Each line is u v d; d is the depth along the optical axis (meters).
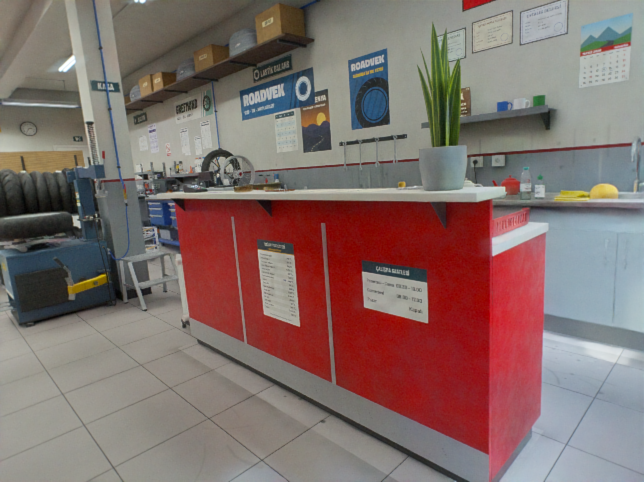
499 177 3.310
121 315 3.710
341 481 1.576
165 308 3.824
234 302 2.446
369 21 3.946
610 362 2.315
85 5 3.730
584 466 1.568
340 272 1.751
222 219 2.383
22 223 3.487
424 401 1.542
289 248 1.975
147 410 2.153
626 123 2.667
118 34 5.914
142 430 1.983
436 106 1.261
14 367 2.782
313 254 1.857
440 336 1.443
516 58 3.071
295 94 4.853
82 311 3.905
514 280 1.420
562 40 2.843
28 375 2.649
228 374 2.480
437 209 1.307
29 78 7.896
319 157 4.747
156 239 6.504
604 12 2.652
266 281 2.164
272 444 1.817
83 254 3.849
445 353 1.440
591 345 2.532
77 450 1.868
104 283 3.915
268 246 2.097
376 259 1.594
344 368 1.836
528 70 3.027
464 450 1.449
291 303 2.038
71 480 1.681
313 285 1.894
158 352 2.864
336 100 4.415
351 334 1.767
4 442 1.963
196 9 5.218
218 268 2.517
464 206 1.296
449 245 1.357
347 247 1.696
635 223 2.264
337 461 1.685
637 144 2.563
